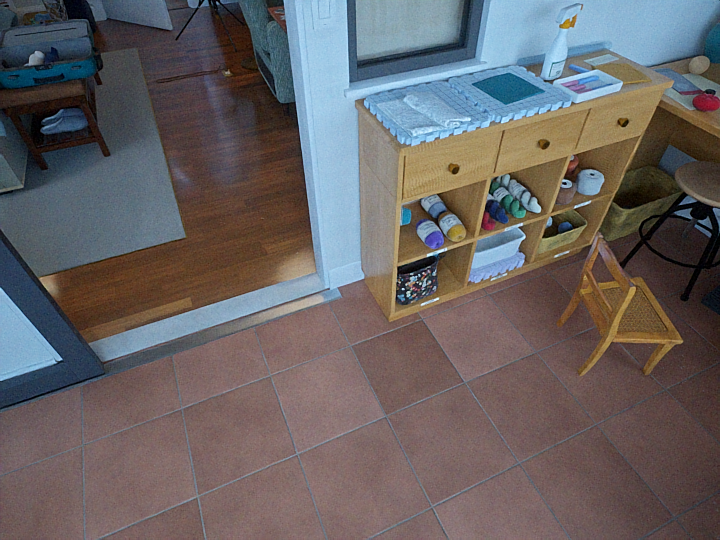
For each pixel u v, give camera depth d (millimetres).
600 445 1581
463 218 1790
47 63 2453
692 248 2257
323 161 1627
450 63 1609
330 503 1458
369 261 1917
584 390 1727
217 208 2500
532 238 1989
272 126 3112
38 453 1575
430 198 1818
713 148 2134
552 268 2169
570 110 1481
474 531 1400
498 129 1406
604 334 1607
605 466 1532
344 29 1350
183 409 1684
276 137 3012
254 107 3302
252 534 1398
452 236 1702
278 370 1795
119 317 1983
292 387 1743
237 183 2659
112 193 2599
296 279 2127
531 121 1442
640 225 2114
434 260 1870
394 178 1415
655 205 2199
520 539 1384
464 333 1912
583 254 2233
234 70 3745
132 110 3280
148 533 1402
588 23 1703
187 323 1954
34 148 2664
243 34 4304
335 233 1885
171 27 4364
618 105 1578
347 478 1511
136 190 2617
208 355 1845
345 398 1710
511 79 1560
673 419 1645
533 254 2019
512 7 1529
